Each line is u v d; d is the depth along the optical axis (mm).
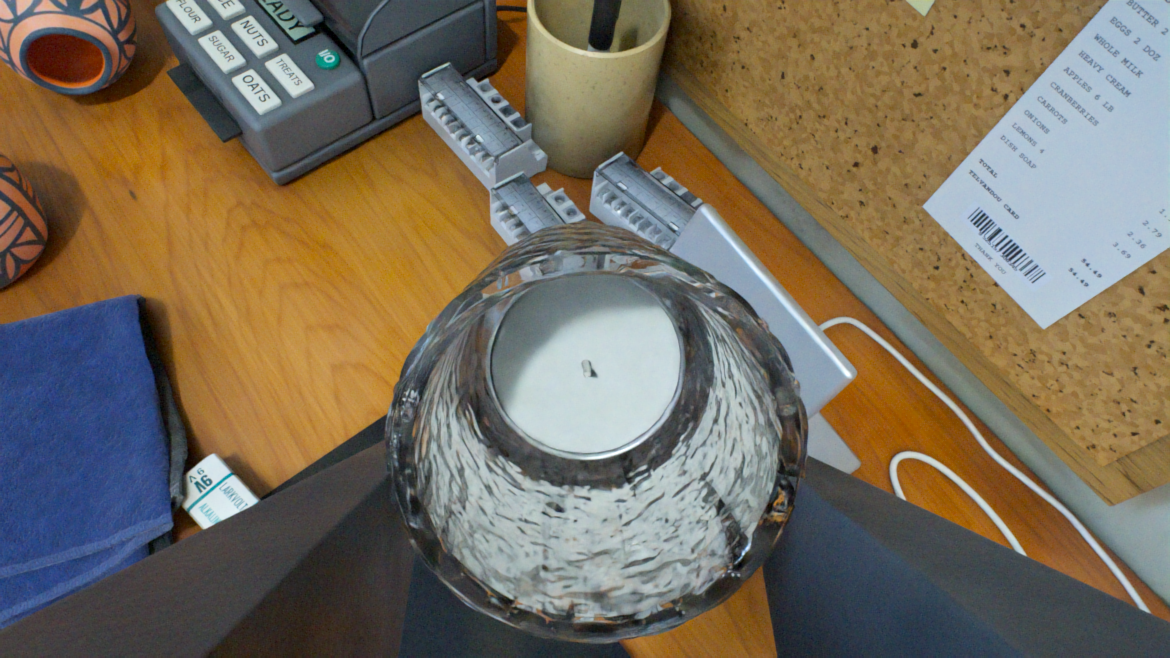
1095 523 443
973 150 358
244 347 451
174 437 410
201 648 56
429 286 479
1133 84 289
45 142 503
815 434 444
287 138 470
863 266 461
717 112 495
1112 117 301
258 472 420
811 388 338
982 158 356
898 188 406
